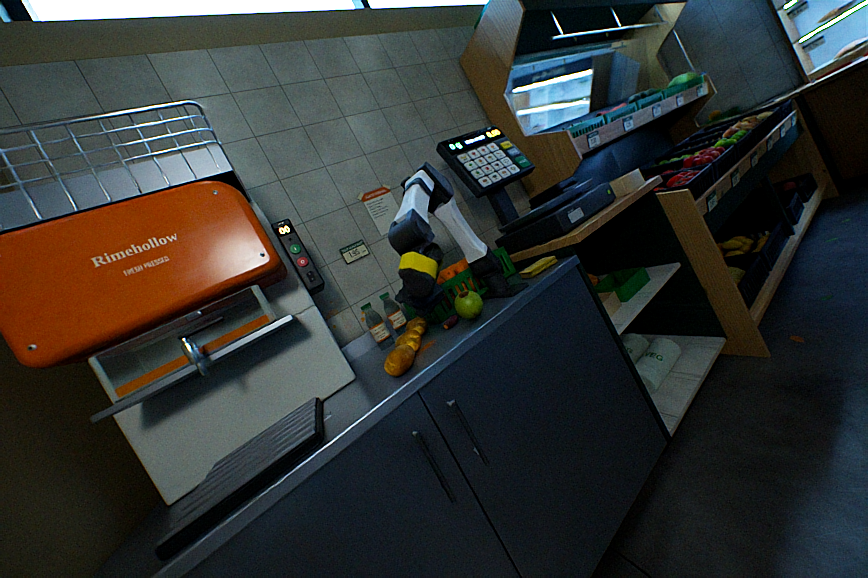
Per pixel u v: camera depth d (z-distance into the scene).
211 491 0.478
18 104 0.836
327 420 0.599
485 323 0.664
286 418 0.679
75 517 0.519
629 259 1.300
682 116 2.323
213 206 0.592
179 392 0.637
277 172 1.098
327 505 0.489
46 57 0.881
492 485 0.619
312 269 0.808
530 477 0.660
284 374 0.726
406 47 1.465
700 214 1.045
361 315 1.131
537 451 0.681
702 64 2.520
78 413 0.629
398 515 0.532
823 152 1.871
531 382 0.710
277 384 0.716
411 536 0.534
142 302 0.520
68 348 0.473
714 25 2.368
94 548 0.521
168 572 0.385
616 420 0.806
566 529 0.675
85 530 0.523
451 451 0.597
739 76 2.384
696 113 2.250
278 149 1.115
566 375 0.760
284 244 0.789
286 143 1.131
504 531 0.611
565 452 0.714
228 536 0.416
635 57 2.230
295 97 1.179
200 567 0.412
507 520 0.618
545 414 0.710
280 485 0.451
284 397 0.717
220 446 0.650
